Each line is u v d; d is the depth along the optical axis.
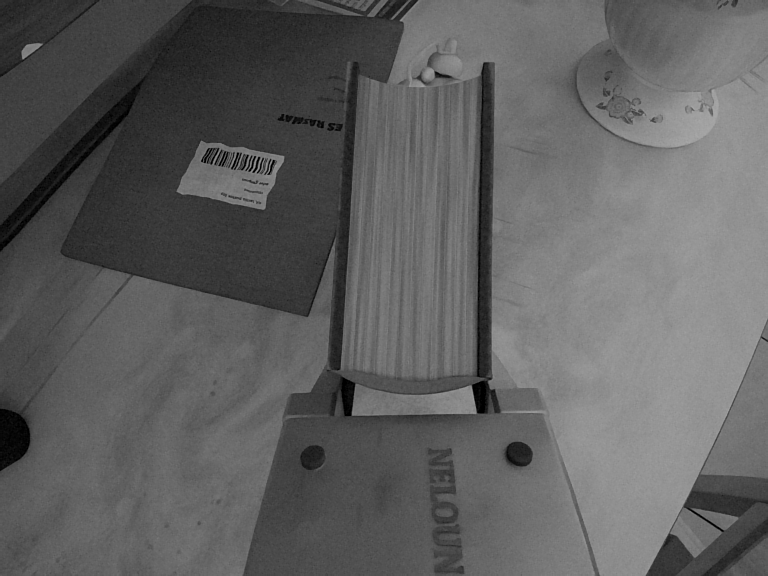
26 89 0.361
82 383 0.312
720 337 0.290
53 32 0.134
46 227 0.362
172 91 0.391
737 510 0.513
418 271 0.126
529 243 0.324
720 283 0.303
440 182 0.130
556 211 0.331
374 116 0.134
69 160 0.373
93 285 0.338
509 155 0.351
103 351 0.319
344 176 0.129
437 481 0.104
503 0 0.410
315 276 0.322
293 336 0.313
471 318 0.123
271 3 0.433
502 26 0.398
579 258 0.317
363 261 0.127
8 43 0.128
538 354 0.296
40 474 0.291
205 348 0.315
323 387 0.148
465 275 0.125
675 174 0.334
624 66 0.339
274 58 0.399
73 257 0.344
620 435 0.275
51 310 0.335
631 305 0.303
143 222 0.350
